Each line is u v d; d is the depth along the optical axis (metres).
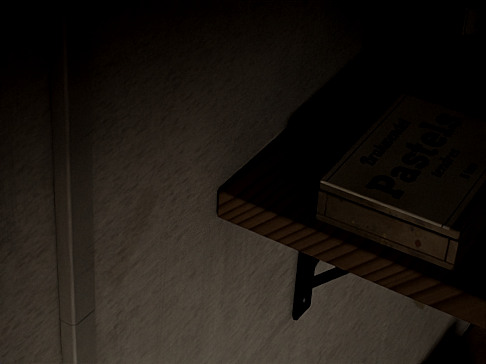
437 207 0.706
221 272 0.809
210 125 0.721
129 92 0.630
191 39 0.666
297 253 0.916
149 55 0.634
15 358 0.624
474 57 0.810
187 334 0.797
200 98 0.699
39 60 0.553
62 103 0.566
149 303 0.734
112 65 0.607
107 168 0.638
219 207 0.762
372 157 0.743
